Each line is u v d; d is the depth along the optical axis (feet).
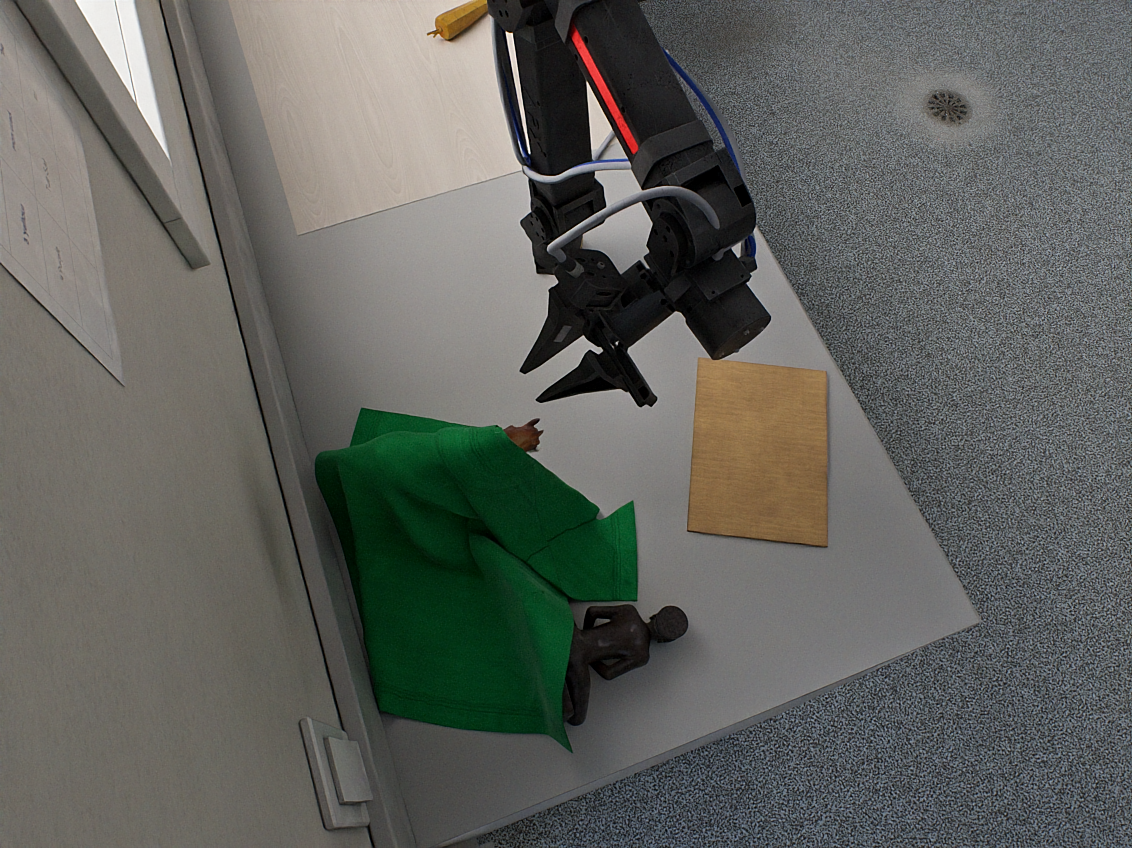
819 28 8.113
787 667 2.784
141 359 1.717
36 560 1.031
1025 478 6.233
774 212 7.208
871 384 6.542
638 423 3.140
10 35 1.556
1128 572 5.946
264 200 3.548
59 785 0.915
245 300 2.961
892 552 2.945
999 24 8.163
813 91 7.778
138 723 1.156
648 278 2.440
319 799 1.895
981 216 7.211
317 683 2.296
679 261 2.296
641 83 2.152
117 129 1.983
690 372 3.229
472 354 3.254
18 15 1.651
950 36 8.088
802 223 7.163
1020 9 8.253
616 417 3.150
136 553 1.352
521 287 3.380
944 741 5.480
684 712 2.724
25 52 1.611
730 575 2.909
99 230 1.722
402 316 3.321
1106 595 5.878
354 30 3.953
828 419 3.152
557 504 2.895
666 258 2.296
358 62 3.869
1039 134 7.594
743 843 5.230
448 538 2.824
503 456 2.593
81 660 1.058
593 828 5.259
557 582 2.812
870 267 6.986
